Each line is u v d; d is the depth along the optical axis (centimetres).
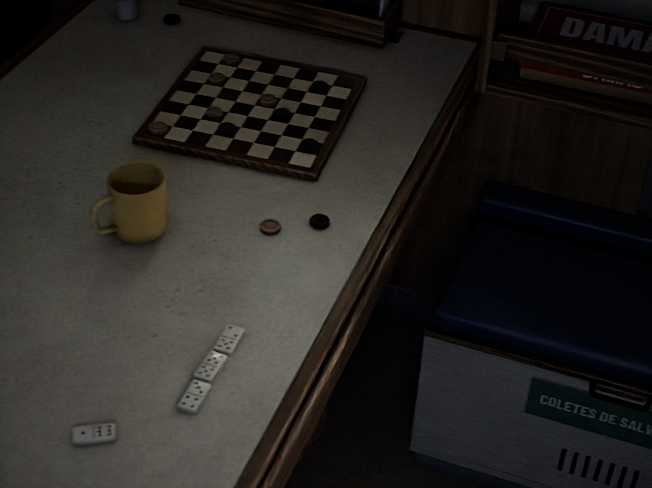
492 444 210.8
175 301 148.6
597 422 197.8
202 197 166.2
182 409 133.4
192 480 126.0
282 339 143.9
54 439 129.7
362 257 157.2
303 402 137.4
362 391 239.6
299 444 134.8
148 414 133.2
